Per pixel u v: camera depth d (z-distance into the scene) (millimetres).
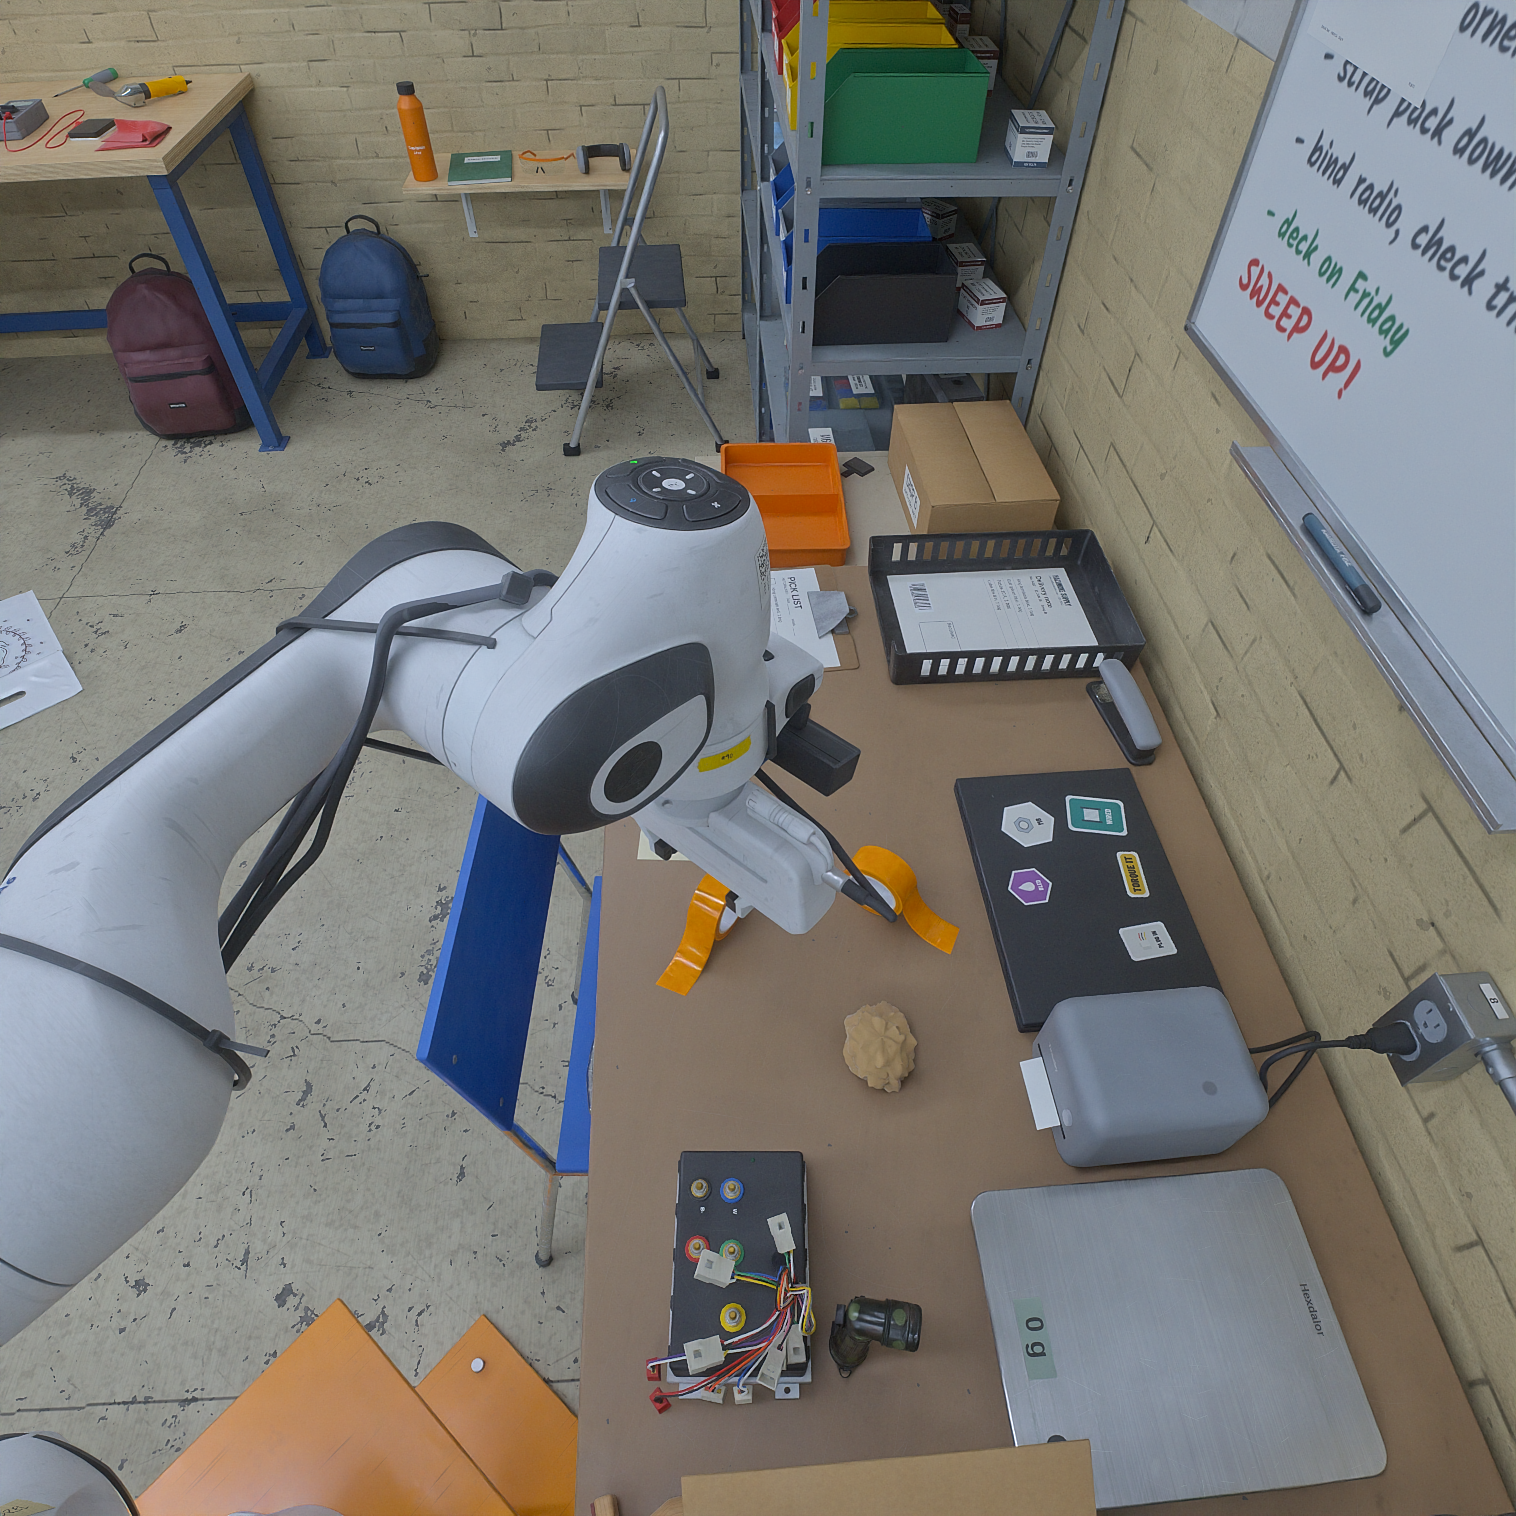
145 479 2853
